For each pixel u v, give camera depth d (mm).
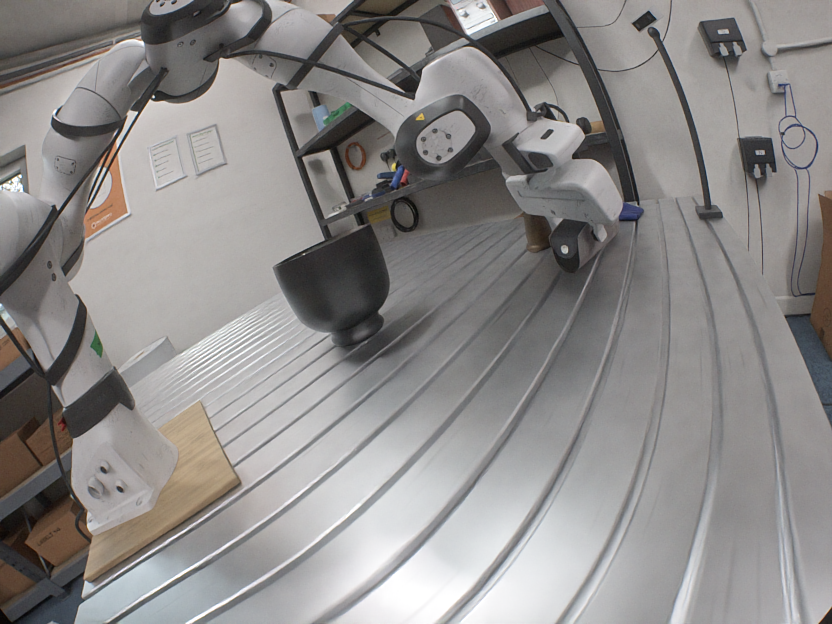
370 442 266
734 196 722
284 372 454
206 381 527
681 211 469
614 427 170
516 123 324
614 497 121
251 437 306
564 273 434
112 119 192
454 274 618
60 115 117
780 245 581
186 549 136
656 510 95
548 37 927
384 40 1461
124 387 238
